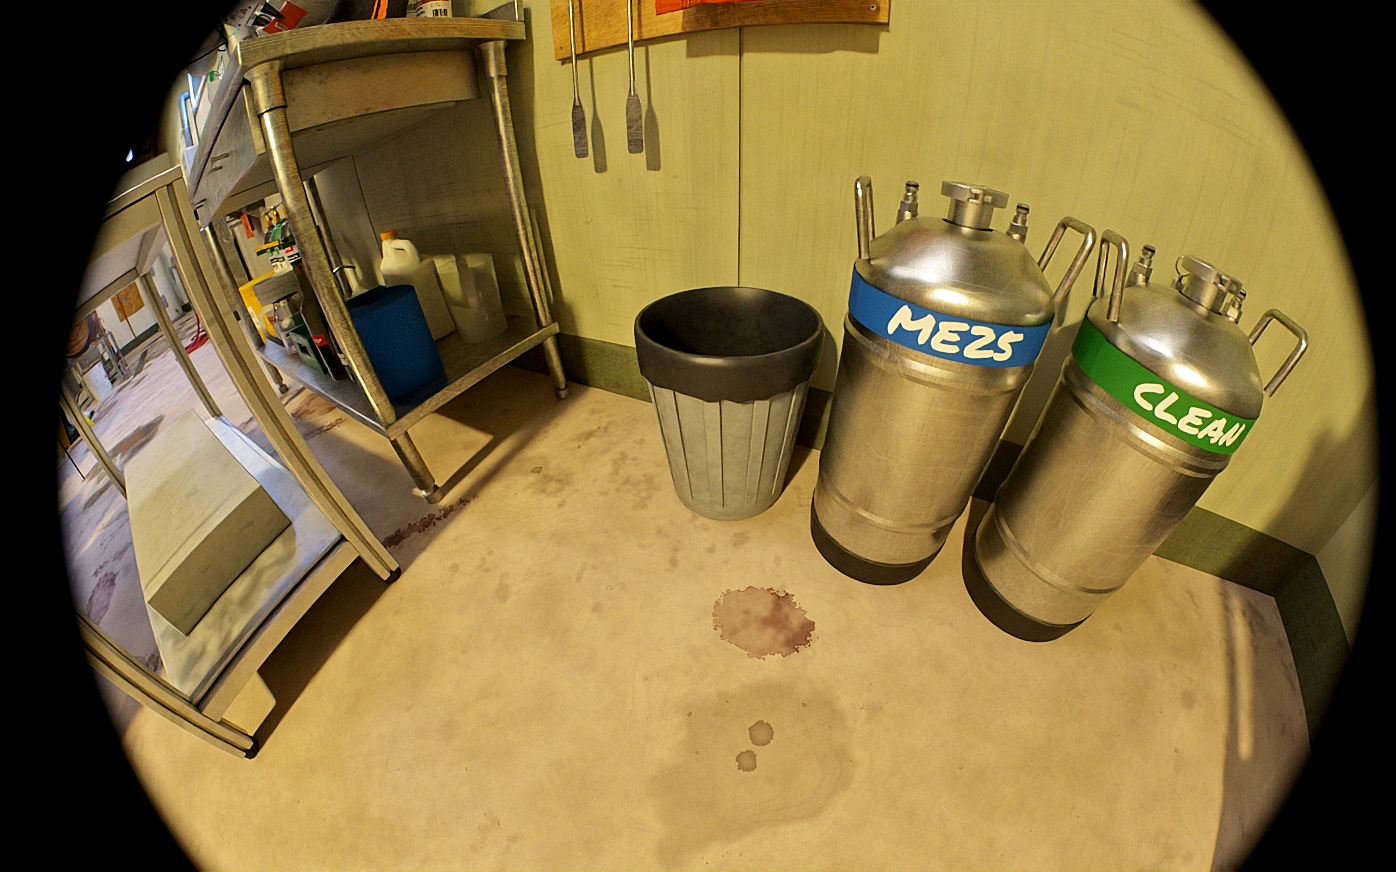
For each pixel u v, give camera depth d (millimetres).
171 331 678
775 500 812
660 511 809
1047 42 326
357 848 329
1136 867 276
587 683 554
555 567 707
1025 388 644
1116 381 346
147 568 343
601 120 670
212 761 335
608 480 876
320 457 944
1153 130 319
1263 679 400
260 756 378
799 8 425
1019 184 469
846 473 578
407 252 807
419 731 474
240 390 364
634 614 642
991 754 453
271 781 356
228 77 231
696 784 455
